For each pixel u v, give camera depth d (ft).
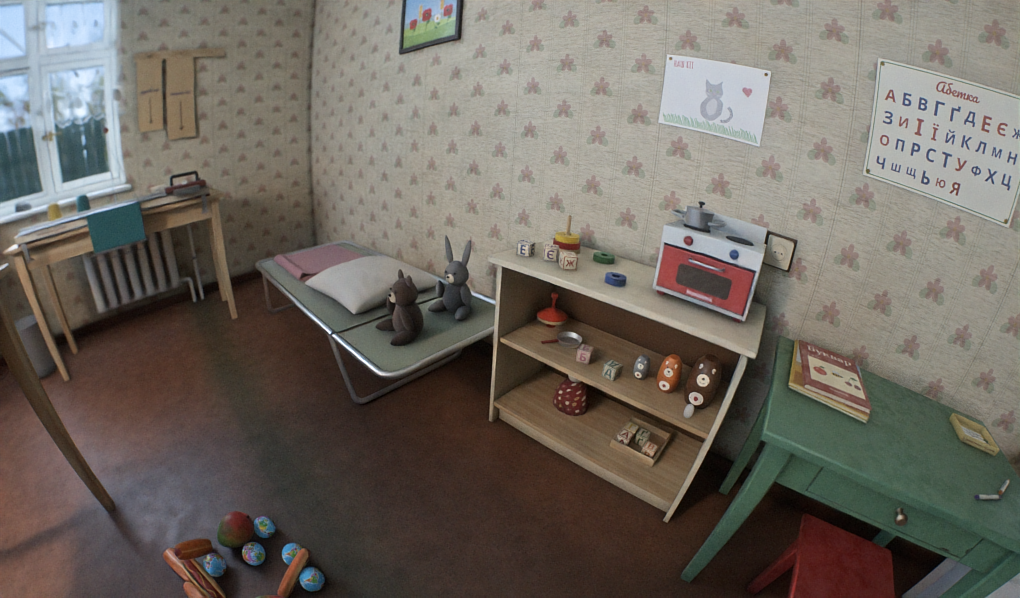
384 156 5.969
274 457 3.435
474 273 5.326
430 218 5.618
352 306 4.217
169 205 4.438
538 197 4.243
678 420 2.771
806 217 2.420
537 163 4.102
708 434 2.608
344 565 2.506
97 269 4.740
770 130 2.397
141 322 5.603
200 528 2.441
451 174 5.051
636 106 3.136
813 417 1.757
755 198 2.690
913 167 1.632
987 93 1.016
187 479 2.877
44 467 2.257
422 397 4.651
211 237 6.125
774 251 2.673
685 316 2.509
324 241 8.537
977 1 0.813
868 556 1.466
